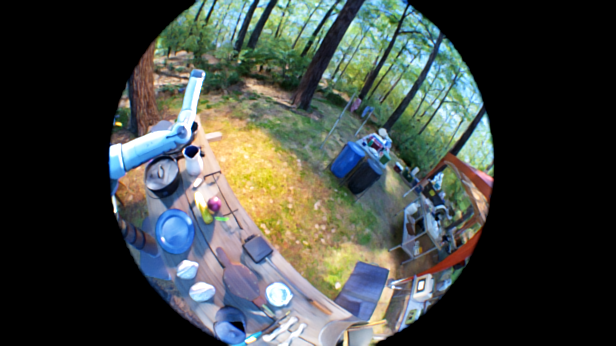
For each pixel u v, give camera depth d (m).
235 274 0.362
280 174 2.022
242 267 0.395
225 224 0.549
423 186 4.004
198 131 0.803
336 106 8.248
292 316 0.332
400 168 4.557
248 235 0.567
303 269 1.154
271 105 3.795
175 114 1.802
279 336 0.227
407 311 0.437
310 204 1.858
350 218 1.964
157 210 0.374
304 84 4.036
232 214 0.604
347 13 2.053
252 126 2.598
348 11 1.989
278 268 0.505
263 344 0.168
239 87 3.950
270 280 0.446
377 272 1.145
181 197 0.504
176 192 0.502
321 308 0.370
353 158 2.118
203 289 0.261
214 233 0.490
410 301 0.534
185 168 0.620
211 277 0.338
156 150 0.286
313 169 2.451
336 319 0.349
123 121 0.835
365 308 0.725
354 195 2.423
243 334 0.136
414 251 1.453
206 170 0.694
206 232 0.471
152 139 0.262
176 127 0.364
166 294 0.308
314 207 1.848
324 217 1.786
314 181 2.233
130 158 0.174
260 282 0.422
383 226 2.125
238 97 3.360
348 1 1.719
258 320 0.271
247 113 2.894
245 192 1.550
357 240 1.694
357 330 0.253
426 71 3.409
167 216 0.387
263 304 0.331
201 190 0.598
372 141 2.448
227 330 0.126
